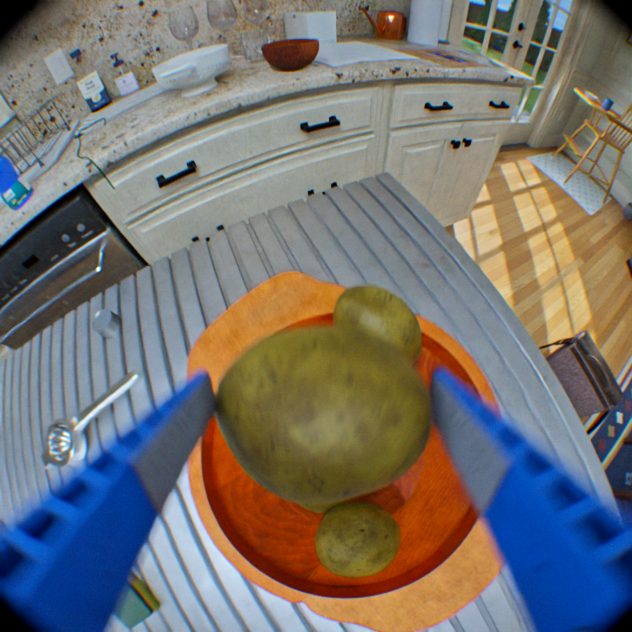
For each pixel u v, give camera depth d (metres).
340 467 0.066
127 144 0.383
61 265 0.488
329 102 0.523
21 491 0.251
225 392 0.088
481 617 0.179
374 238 0.435
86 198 0.431
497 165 1.742
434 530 0.208
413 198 0.478
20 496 0.250
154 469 0.051
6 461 0.274
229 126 0.481
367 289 0.226
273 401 0.075
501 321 0.363
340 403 0.070
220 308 0.391
